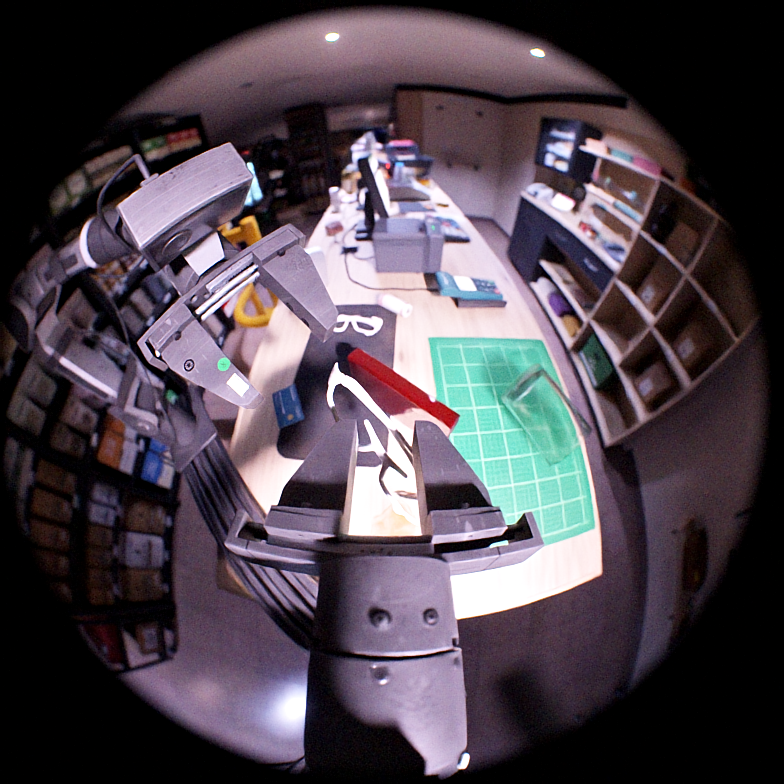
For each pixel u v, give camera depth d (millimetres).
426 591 63
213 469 382
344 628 51
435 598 61
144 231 52
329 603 61
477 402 435
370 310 577
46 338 87
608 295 1030
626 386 955
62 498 340
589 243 1030
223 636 746
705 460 440
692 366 524
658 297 668
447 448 138
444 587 68
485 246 763
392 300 545
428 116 1709
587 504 310
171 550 1010
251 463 401
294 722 410
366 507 357
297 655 743
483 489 112
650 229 539
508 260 2406
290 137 2227
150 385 276
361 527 341
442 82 1115
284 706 492
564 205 1289
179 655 555
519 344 502
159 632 542
